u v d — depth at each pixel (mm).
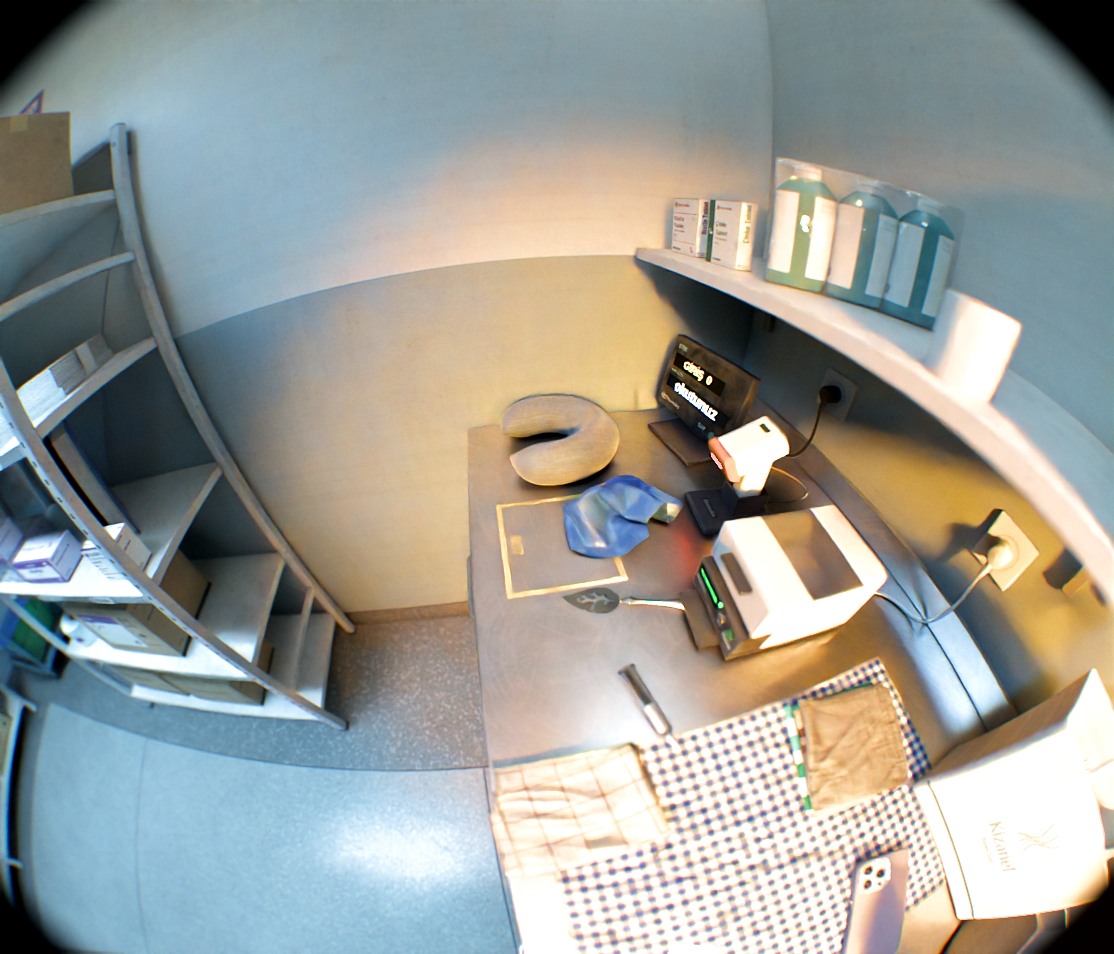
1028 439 138
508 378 840
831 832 237
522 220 614
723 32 323
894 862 170
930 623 409
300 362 716
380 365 763
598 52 378
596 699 411
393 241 597
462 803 906
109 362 458
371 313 684
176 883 399
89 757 646
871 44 159
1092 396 146
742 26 303
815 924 147
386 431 875
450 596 1364
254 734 1001
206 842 602
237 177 417
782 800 285
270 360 694
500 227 617
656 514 615
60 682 864
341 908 555
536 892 235
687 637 467
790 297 348
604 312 767
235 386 709
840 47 211
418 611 1397
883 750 288
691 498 646
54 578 447
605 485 600
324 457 888
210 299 565
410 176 517
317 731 1055
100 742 734
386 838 788
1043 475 113
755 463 521
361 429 858
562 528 626
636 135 511
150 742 842
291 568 1142
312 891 582
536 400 793
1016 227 169
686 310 784
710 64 389
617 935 188
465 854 771
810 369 669
